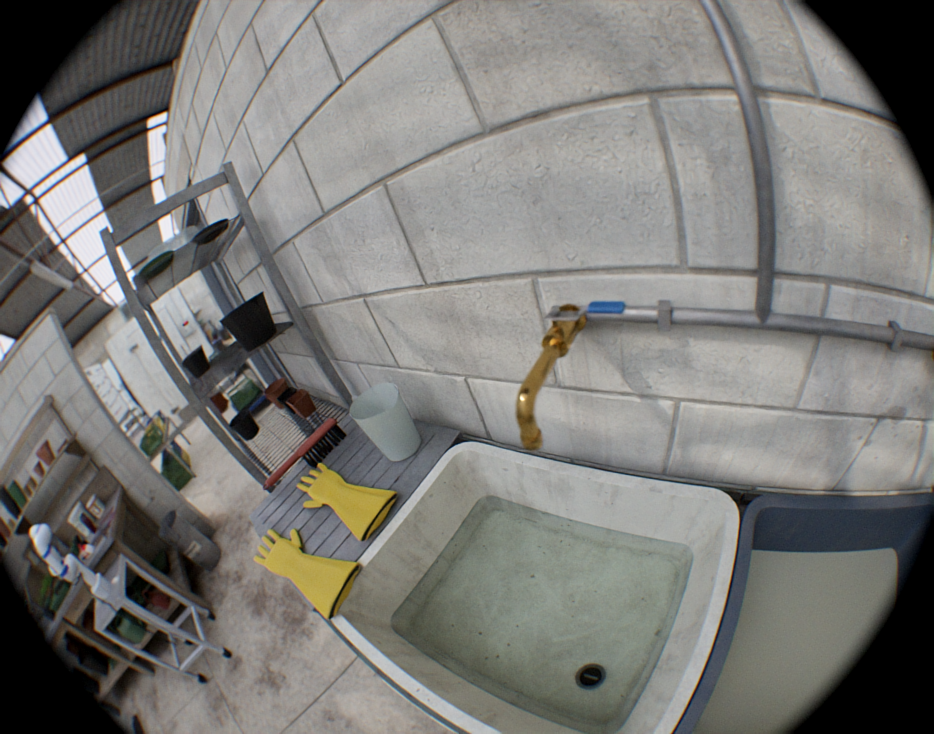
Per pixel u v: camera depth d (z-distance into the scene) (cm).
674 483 40.1
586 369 44.5
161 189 262.8
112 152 123.1
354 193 47.7
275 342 129.1
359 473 69.5
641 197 25.8
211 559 142.0
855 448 17.2
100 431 105.7
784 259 18.5
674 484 40.0
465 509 68.3
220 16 24.1
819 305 17.2
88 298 265.7
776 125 11.1
